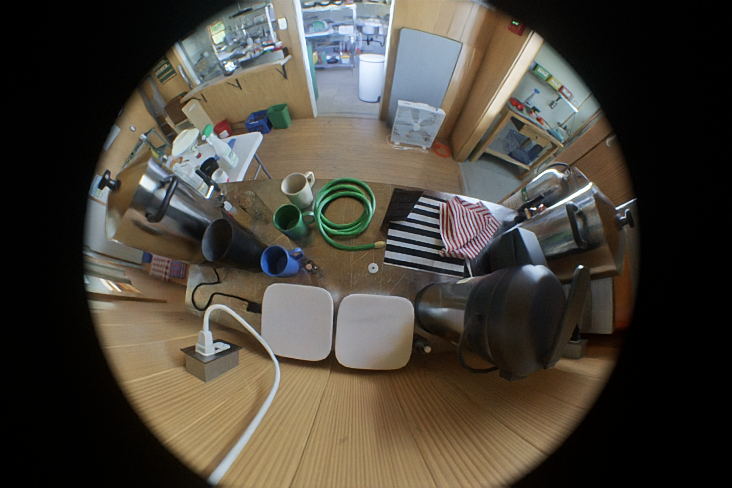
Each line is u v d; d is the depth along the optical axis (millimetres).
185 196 240
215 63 898
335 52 2569
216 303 441
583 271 88
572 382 115
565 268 218
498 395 186
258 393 191
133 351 106
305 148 1712
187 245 271
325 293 368
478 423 134
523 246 179
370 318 358
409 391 256
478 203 552
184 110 1049
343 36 1523
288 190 493
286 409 172
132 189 114
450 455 91
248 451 78
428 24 628
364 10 1732
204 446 56
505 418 123
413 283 483
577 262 185
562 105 743
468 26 522
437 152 1757
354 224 510
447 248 483
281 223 467
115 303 179
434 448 108
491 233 532
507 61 545
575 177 361
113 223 96
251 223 514
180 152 604
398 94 1388
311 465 84
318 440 124
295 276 477
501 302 158
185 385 127
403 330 353
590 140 247
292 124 1837
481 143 1566
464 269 498
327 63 2077
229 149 675
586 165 319
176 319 346
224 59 901
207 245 309
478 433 114
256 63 912
